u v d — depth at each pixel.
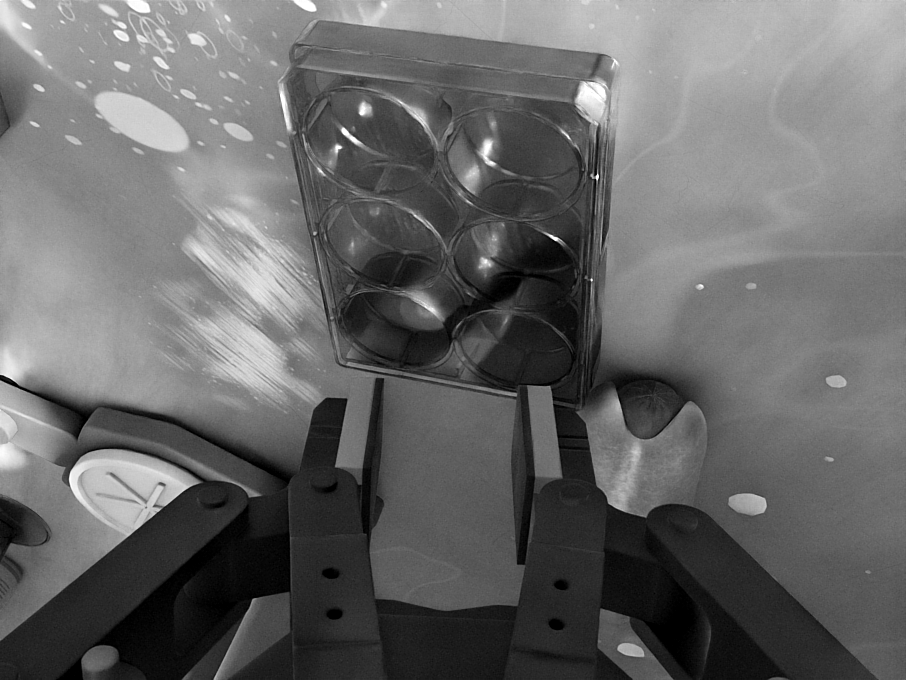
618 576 0.203
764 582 0.188
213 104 0.344
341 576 0.176
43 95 0.362
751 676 0.178
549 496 0.206
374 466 0.224
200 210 0.383
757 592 0.186
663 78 0.293
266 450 0.489
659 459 0.366
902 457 0.377
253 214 0.377
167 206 0.386
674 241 0.333
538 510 0.202
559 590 0.176
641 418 0.363
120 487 0.495
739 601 0.183
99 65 0.346
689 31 0.281
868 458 0.382
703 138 0.303
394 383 0.426
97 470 0.493
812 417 0.374
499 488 0.460
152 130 0.360
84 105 0.360
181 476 0.478
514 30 0.294
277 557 0.202
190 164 0.367
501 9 0.291
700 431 0.367
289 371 0.439
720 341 0.360
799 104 0.288
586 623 0.170
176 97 0.346
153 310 0.434
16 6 0.337
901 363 0.345
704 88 0.292
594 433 0.371
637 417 0.364
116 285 0.428
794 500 0.411
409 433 0.448
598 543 0.194
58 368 0.485
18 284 0.446
